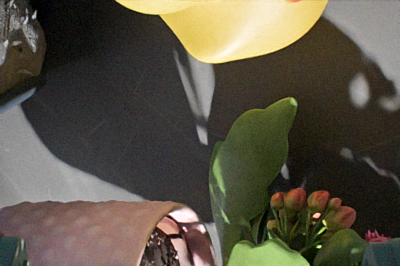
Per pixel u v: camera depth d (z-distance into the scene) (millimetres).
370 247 161
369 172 371
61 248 358
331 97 367
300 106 377
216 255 439
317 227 375
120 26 416
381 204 373
